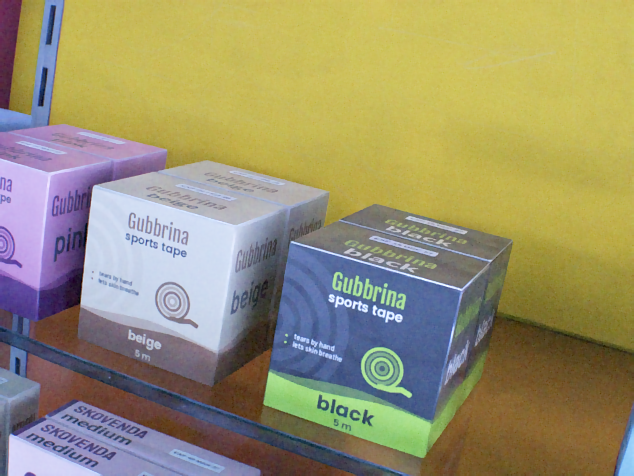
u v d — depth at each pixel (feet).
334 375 1.357
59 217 1.533
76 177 1.550
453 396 1.430
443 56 2.014
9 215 1.521
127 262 1.450
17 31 2.406
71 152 1.648
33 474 1.613
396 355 1.316
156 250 1.427
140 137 2.323
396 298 1.301
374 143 2.107
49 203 1.497
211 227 1.385
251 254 1.447
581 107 1.928
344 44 2.090
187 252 1.408
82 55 2.343
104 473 1.561
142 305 1.455
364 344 1.331
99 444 1.652
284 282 1.358
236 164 2.240
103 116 2.352
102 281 1.474
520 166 1.998
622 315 1.975
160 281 1.434
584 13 1.888
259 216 1.447
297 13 2.116
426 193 2.085
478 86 1.999
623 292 1.965
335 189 2.161
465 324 1.356
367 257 1.335
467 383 1.534
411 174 2.090
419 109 2.056
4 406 1.728
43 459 1.596
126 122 2.330
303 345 1.366
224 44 2.195
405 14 2.027
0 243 1.539
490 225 2.046
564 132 1.951
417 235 1.511
